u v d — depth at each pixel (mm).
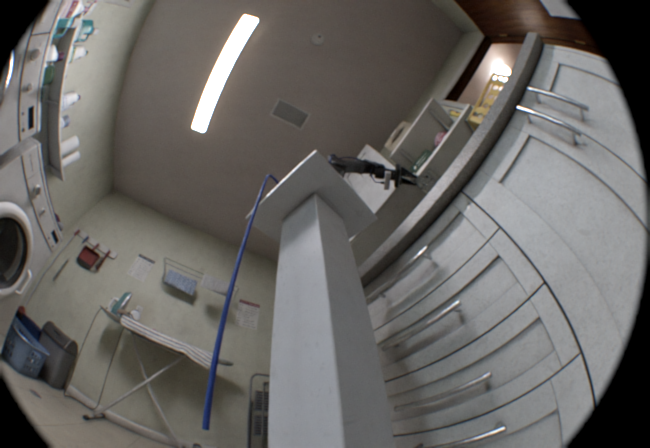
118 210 1746
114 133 1428
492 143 292
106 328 910
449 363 235
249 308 1973
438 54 1157
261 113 1592
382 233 1161
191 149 1732
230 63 1223
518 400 79
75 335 626
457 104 993
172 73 1217
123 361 834
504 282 215
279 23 1072
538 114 148
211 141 1709
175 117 1502
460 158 347
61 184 827
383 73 1365
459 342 241
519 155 230
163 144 1650
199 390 1067
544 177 171
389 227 1135
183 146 1700
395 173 868
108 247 1392
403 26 1032
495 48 888
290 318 230
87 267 1063
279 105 1604
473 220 315
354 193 417
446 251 364
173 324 1380
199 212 2203
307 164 375
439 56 1168
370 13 988
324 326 186
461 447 96
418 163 1094
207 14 904
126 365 829
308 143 1791
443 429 153
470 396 162
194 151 1749
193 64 1211
